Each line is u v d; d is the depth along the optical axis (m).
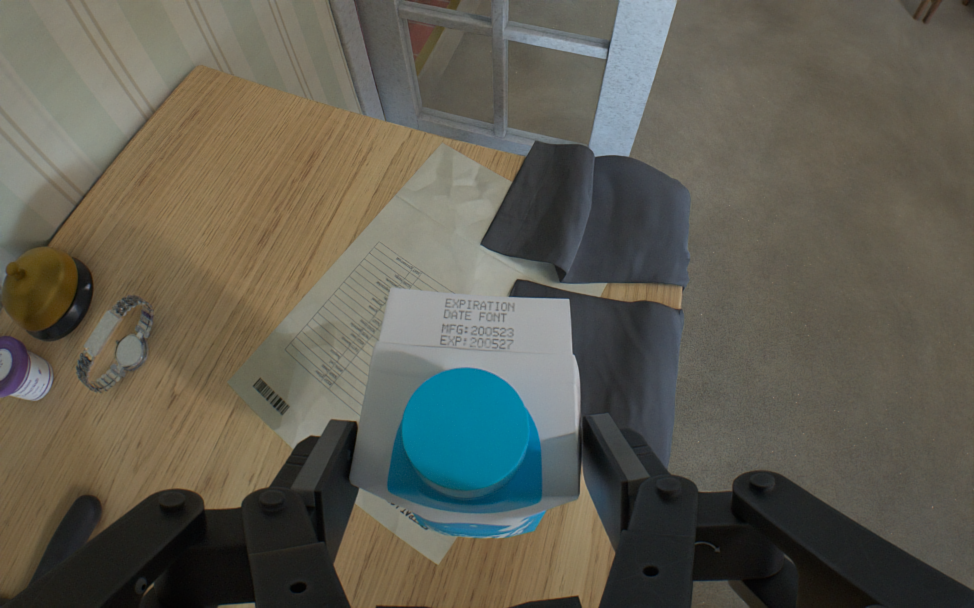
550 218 0.413
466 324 0.128
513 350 0.122
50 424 0.222
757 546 0.060
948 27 1.929
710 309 1.024
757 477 0.070
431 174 0.457
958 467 0.666
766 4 1.961
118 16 0.430
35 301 0.259
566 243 0.384
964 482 0.637
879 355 0.902
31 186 0.333
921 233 1.150
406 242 0.401
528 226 0.417
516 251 0.397
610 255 0.399
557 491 0.088
